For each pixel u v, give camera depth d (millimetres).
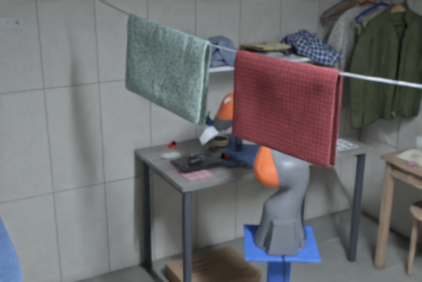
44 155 3241
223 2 3497
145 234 3633
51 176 3297
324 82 1876
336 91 1889
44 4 3007
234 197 3968
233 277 3431
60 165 3304
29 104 3120
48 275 3468
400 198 4108
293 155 2041
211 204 3892
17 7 2949
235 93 2189
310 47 3473
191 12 3416
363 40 3396
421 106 3817
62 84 3174
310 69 1915
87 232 3509
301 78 1944
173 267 3533
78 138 3308
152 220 3706
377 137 4215
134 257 3722
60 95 3187
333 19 3747
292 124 2022
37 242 3373
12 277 1951
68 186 3364
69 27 3103
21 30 2990
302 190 2576
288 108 2018
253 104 2140
